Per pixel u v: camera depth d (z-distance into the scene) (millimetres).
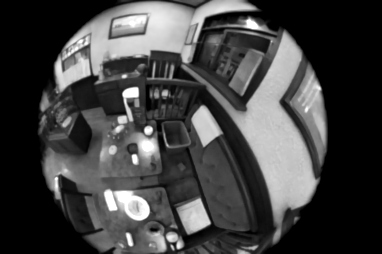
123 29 499
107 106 1323
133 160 568
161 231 324
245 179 464
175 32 902
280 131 255
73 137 573
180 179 876
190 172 901
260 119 376
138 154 669
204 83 861
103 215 247
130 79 1129
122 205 379
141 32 709
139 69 492
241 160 518
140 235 259
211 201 617
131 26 518
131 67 1252
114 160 567
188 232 457
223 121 679
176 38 1024
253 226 201
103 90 1034
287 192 136
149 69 1392
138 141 742
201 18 476
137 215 364
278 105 248
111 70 1090
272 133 305
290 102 160
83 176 660
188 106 1303
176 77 1734
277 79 206
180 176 856
